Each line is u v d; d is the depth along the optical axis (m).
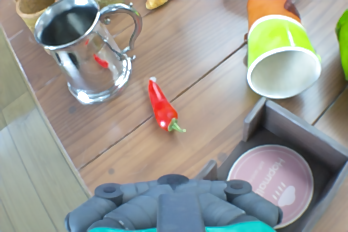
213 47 0.448
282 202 0.292
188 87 0.420
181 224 0.082
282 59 0.396
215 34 0.461
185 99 0.409
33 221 1.082
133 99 0.427
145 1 0.539
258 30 0.354
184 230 0.079
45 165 1.224
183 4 0.514
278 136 0.339
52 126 0.430
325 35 0.414
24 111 1.416
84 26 0.437
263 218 0.124
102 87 0.418
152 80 0.439
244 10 0.477
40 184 1.176
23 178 1.206
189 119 0.391
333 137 0.328
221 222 0.121
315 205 0.262
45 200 1.130
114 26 0.520
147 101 0.420
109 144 0.395
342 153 0.257
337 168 0.284
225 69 0.422
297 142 0.313
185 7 0.509
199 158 0.358
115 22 0.525
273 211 0.126
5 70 1.612
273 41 0.322
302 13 0.447
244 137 0.335
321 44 0.407
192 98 0.407
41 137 1.310
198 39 0.463
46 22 0.390
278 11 0.357
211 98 0.401
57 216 1.081
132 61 0.467
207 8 0.496
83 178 0.374
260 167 0.322
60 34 0.422
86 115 0.429
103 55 0.389
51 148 1.266
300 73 0.365
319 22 0.430
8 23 0.601
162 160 0.367
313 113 0.353
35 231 1.055
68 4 0.398
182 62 0.445
